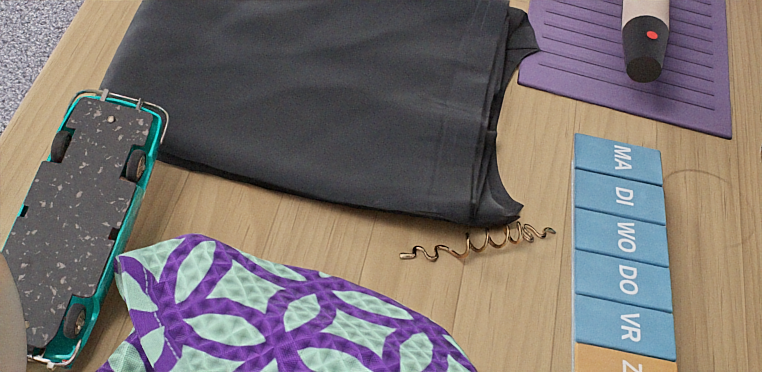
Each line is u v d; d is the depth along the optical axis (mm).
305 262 485
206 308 427
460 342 470
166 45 542
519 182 540
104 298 438
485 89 565
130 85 514
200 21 560
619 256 488
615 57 614
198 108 523
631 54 565
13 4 1662
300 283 451
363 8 592
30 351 418
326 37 571
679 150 576
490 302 488
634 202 512
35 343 416
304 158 512
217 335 419
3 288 297
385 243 500
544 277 503
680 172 565
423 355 427
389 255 496
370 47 572
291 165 506
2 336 298
